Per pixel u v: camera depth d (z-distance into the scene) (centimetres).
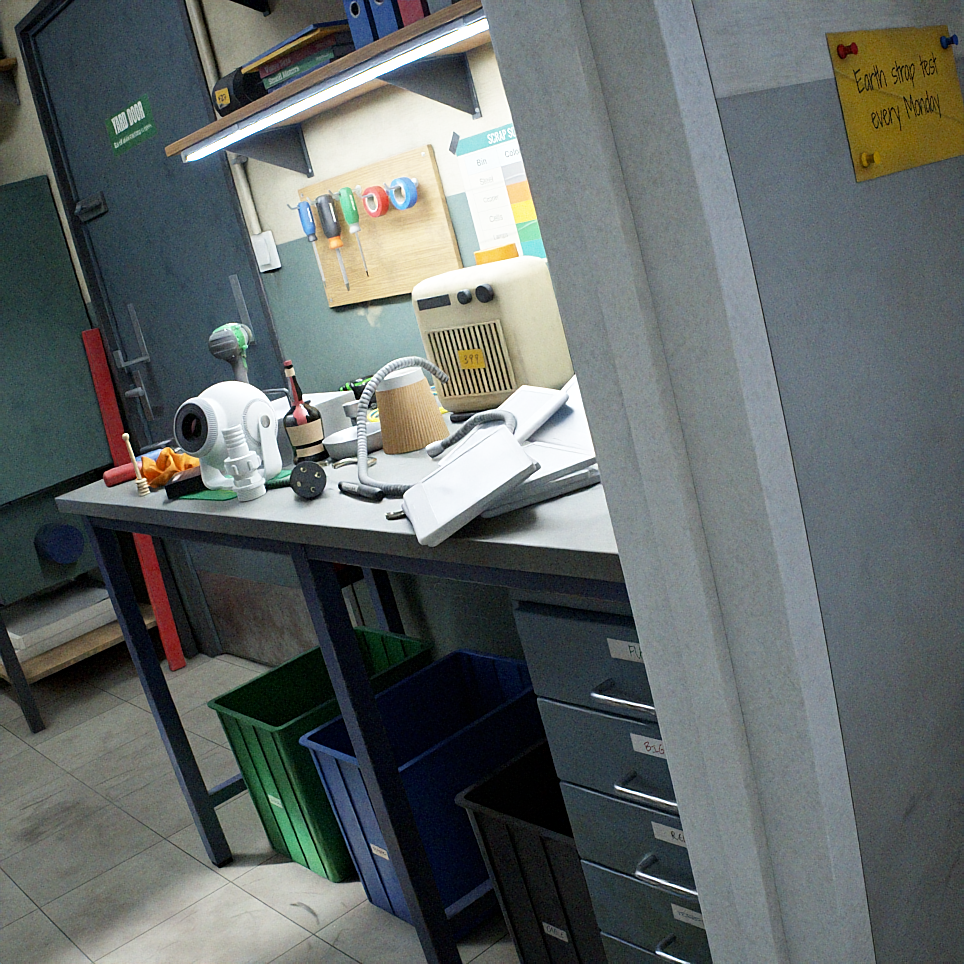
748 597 64.6
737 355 59.3
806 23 63.0
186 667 368.1
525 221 194.6
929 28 72.2
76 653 357.1
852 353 66.2
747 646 65.9
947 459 73.9
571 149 60.8
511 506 125.3
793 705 64.8
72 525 369.5
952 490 74.5
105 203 322.1
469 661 222.8
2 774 315.4
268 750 217.4
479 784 170.8
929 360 72.1
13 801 295.0
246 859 237.9
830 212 64.6
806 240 63.1
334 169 229.5
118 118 299.2
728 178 58.5
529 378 171.8
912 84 70.6
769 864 70.6
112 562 220.2
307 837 220.5
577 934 158.6
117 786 289.7
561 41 58.5
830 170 64.6
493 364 173.9
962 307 75.0
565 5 57.4
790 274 62.1
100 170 318.1
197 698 338.4
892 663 70.2
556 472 126.4
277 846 235.6
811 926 70.1
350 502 149.2
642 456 65.2
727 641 67.0
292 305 259.1
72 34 303.9
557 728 131.5
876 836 70.0
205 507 170.6
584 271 65.0
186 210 288.0
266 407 175.2
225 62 245.3
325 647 159.6
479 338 173.7
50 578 365.0
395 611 264.1
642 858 128.3
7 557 355.5
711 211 57.7
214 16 242.3
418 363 174.1
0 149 363.0
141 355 339.0
